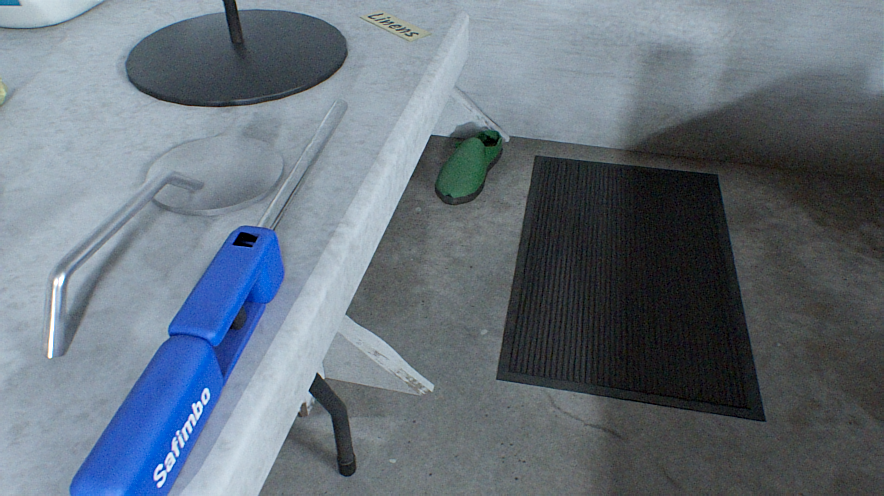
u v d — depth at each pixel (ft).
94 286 1.124
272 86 1.621
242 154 1.388
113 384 0.971
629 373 4.076
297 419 3.837
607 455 3.669
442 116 6.054
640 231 5.109
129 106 1.584
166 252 1.190
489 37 5.642
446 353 4.210
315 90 1.649
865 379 4.072
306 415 3.853
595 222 5.189
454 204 5.362
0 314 1.075
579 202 5.386
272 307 1.088
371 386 4.015
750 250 4.970
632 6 5.234
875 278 4.746
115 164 1.399
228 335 1.025
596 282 4.680
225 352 0.999
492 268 4.810
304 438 3.743
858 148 5.539
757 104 5.494
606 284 4.665
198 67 1.672
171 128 1.510
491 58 5.753
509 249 4.969
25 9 1.860
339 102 1.409
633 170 5.748
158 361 0.859
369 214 1.317
